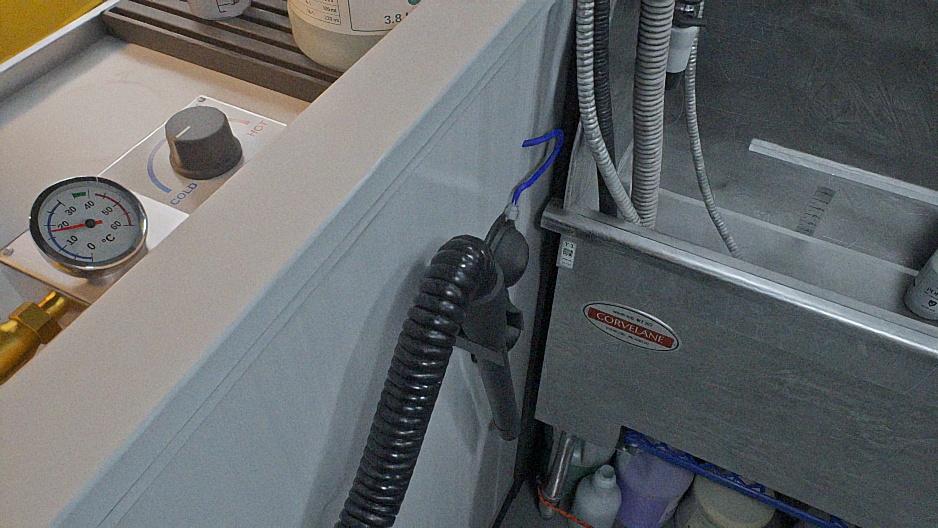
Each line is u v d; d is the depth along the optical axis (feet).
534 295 3.236
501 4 1.658
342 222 1.227
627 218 2.564
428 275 1.541
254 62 1.980
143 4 2.216
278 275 1.103
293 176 1.251
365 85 1.436
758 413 2.914
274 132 1.631
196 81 2.055
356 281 1.455
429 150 1.512
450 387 2.441
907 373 2.329
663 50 2.303
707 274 2.407
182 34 2.111
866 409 2.616
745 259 4.156
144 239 1.343
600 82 2.146
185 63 2.115
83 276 1.313
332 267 1.296
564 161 2.675
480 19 1.612
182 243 1.141
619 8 2.198
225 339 1.028
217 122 1.503
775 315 2.421
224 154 1.519
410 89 1.429
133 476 0.943
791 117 3.798
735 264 2.416
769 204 4.234
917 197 3.735
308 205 1.203
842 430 2.752
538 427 4.755
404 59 1.501
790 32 3.500
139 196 1.486
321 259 1.205
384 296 1.619
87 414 0.935
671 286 2.555
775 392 2.780
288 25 2.104
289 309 1.205
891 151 3.675
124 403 0.947
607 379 3.240
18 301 1.513
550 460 4.216
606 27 2.033
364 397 1.727
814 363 2.577
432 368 1.498
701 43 3.747
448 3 1.658
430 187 1.643
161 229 1.424
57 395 0.954
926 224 3.862
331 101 1.399
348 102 1.398
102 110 1.958
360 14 1.780
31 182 1.761
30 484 0.871
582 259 2.673
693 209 4.431
